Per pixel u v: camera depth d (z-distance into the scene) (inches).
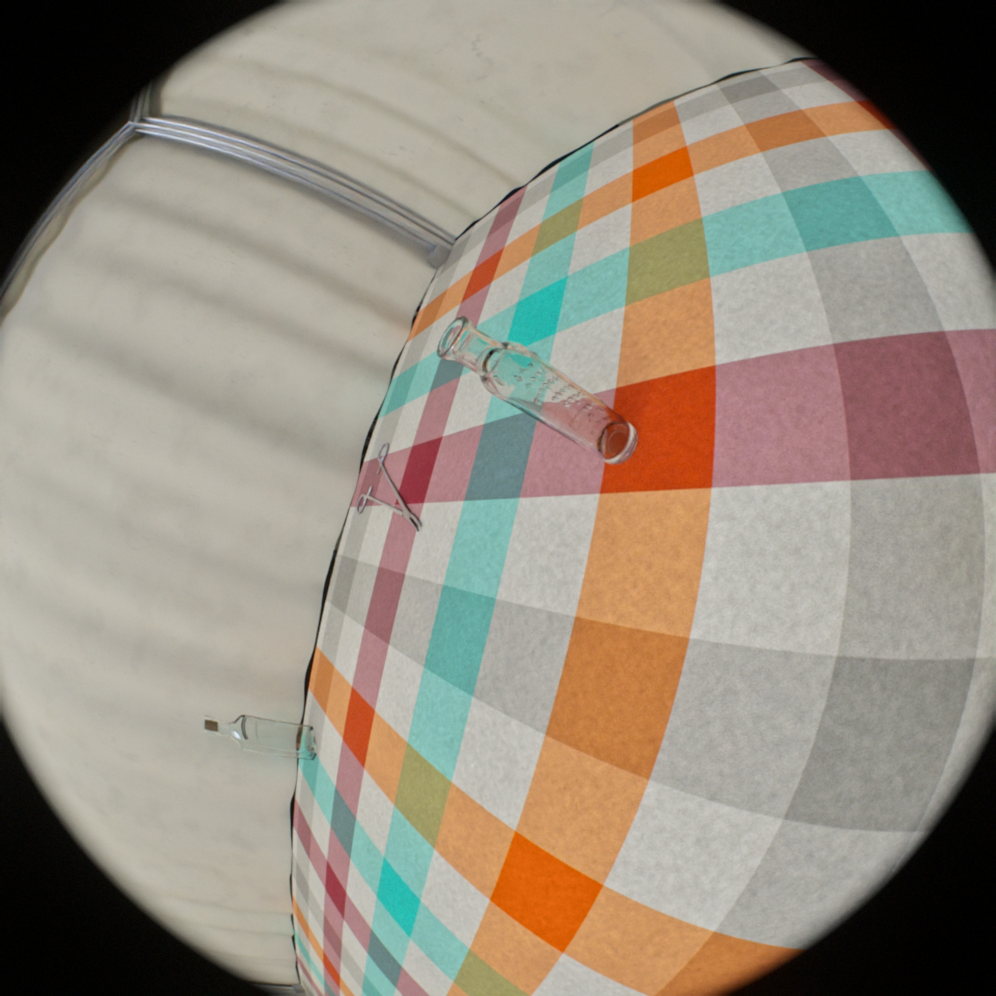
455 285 21.38
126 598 14.34
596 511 8.85
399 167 19.51
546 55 10.59
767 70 6.44
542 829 6.77
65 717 9.73
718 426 7.05
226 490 18.42
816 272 5.67
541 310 13.27
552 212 15.49
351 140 17.11
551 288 13.27
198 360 17.48
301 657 20.66
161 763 13.63
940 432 3.41
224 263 17.26
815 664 4.40
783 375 6.12
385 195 22.28
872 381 4.60
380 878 9.95
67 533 12.12
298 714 19.77
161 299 15.14
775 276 6.52
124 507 14.94
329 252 21.63
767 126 6.77
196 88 9.08
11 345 7.89
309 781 16.95
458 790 9.02
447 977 5.75
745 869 3.52
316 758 16.83
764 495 5.97
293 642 20.19
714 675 5.67
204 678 16.74
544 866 6.25
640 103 12.35
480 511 12.23
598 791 6.31
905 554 3.69
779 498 5.73
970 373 2.80
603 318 10.62
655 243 9.78
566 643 8.29
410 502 16.15
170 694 15.25
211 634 17.50
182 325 16.36
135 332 14.65
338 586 20.06
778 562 5.45
